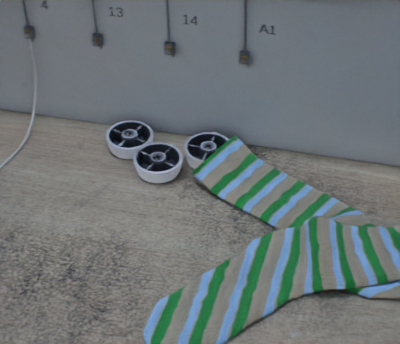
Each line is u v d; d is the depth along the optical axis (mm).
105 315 820
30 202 948
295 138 1006
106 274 862
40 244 896
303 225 883
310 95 960
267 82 963
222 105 999
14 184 973
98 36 970
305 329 806
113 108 1042
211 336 789
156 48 968
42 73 1032
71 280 855
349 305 829
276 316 819
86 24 968
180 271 866
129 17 948
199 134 1012
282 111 984
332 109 965
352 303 831
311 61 930
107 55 991
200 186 969
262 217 921
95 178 981
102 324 810
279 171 977
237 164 970
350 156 1004
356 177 982
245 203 934
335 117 972
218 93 989
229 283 842
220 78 975
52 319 815
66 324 810
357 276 837
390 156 989
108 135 1011
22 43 1008
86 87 1030
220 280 845
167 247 893
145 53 976
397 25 874
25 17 974
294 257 869
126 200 951
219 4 910
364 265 849
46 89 1047
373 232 886
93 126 1059
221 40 940
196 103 1007
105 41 978
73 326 808
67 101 1052
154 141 1035
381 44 894
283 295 829
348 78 933
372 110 953
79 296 839
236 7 908
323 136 994
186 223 922
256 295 829
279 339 796
